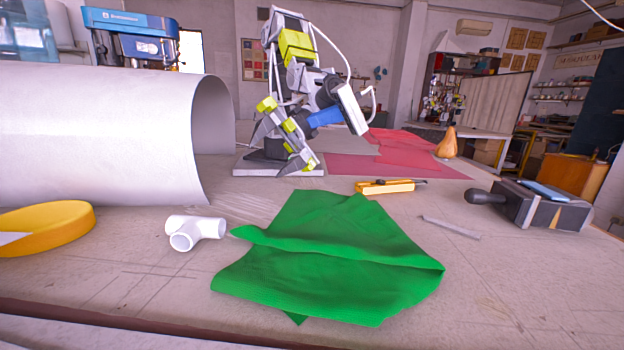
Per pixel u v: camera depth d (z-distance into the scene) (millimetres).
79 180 343
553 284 276
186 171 359
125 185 359
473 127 3979
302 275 256
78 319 192
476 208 474
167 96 349
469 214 445
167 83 367
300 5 5425
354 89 6175
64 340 170
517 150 3980
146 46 1232
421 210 450
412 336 204
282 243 298
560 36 5690
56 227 280
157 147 339
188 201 403
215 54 5935
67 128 316
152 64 5331
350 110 372
